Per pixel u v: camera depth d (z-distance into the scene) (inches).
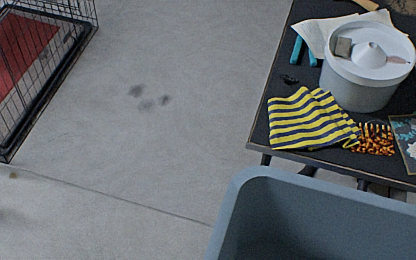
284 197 39.37
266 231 44.14
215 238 34.92
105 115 85.07
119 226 72.67
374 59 43.33
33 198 75.36
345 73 42.43
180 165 79.07
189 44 95.65
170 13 101.04
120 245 70.90
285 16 100.70
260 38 96.77
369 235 39.62
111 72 91.11
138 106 86.31
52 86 87.72
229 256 40.74
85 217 73.50
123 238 71.54
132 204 74.88
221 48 95.04
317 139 43.67
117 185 76.81
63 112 85.41
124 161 79.47
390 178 41.79
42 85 86.65
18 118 78.23
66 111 85.55
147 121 84.35
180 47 95.14
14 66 88.79
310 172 77.15
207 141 81.92
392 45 45.17
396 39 45.50
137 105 86.44
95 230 72.26
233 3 103.04
